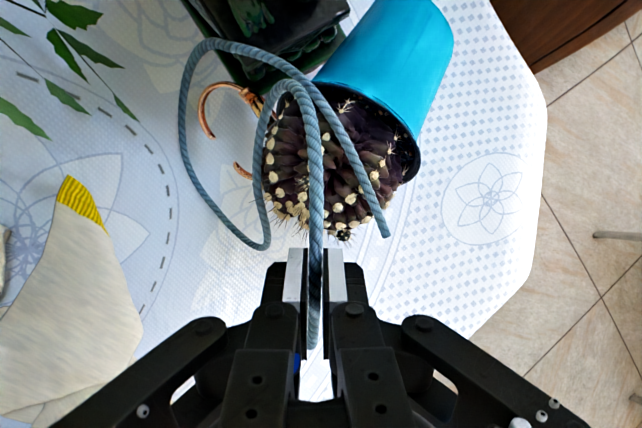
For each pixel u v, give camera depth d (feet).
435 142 0.908
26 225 0.657
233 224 0.808
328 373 1.044
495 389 0.320
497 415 0.321
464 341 0.355
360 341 0.328
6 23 0.471
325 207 0.608
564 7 1.475
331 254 0.425
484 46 0.839
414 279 1.032
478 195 0.990
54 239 0.666
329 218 0.648
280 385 0.257
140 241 0.751
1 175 0.623
